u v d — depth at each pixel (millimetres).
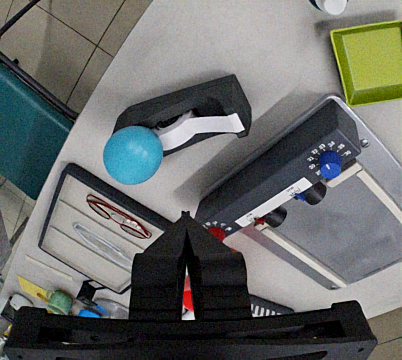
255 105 375
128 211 558
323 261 517
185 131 355
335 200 425
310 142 320
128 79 392
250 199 382
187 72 368
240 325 124
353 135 310
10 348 103
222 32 326
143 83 391
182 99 354
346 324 120
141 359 104
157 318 125
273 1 289
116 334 119
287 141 365
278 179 352
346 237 467
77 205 587
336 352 111
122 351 101
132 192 531
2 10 1155
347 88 312
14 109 841
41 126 859
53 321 120
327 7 184
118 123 387
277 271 582
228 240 553
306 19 292
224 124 327
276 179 353
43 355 104
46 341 119
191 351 102
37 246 778
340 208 432
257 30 315
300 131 352
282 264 564
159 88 391
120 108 425
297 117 369
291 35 309
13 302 1125
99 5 1082
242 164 425
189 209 524
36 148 927
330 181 392
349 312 126
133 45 359
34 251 807
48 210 641
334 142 303
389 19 263
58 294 910
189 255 190
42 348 102
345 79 307
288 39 312
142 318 125
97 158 499
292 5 287
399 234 435
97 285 829
